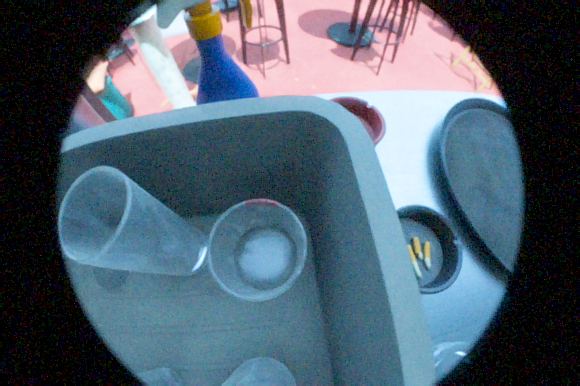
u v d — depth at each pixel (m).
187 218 0.266
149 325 0.215
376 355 0.107
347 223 0.141
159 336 0.211
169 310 0.223
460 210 0.259
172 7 0.131
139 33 0.811
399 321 0.092
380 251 0.106
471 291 0.228
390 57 1.871
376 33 2.060
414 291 0.097
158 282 0.235
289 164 0.197
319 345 0.209
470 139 0.317
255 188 0.228
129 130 0.141
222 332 0.215
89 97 0.448
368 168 0.126
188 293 0.229
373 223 0.112
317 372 0.198
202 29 0.157
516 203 0.270
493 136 0.322
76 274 0.234
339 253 0.161
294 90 1.663
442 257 0.241
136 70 1.868
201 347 0.208
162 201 0.226
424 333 0.089
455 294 0.228
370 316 0.115
